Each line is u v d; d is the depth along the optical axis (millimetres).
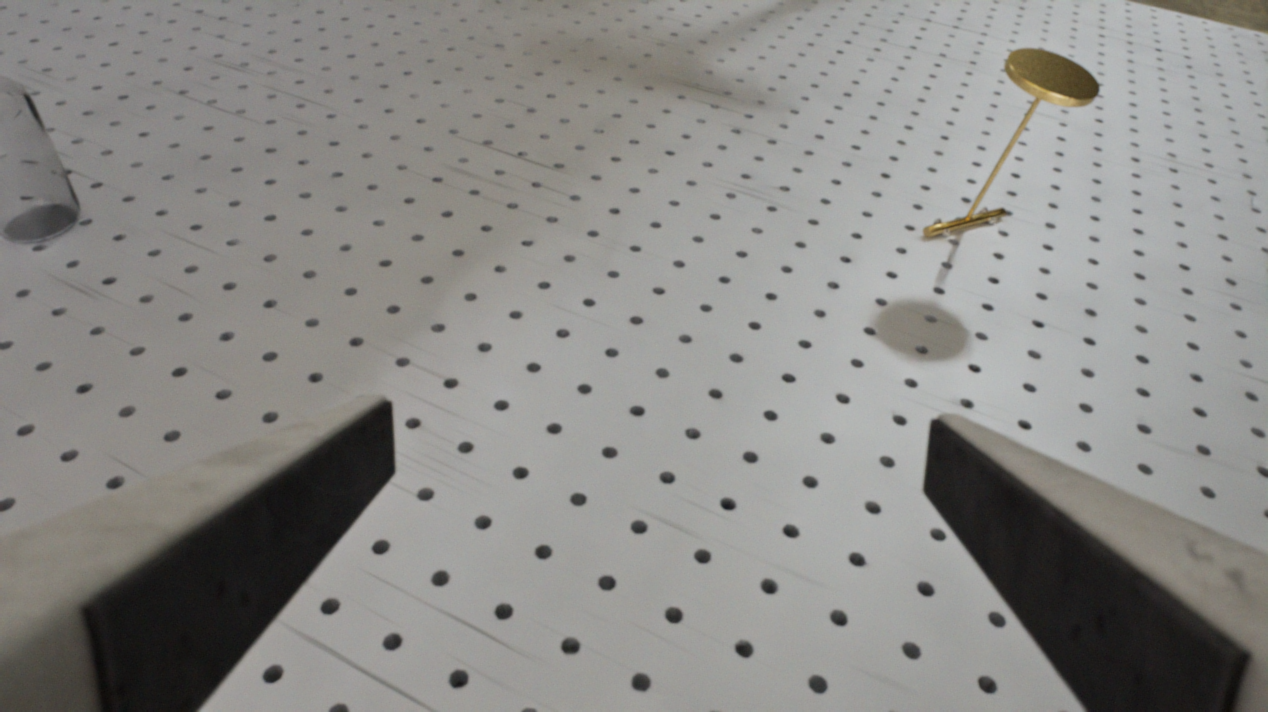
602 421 314
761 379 339
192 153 438
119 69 507
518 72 545
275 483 85
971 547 102
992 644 255
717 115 520
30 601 55
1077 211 466
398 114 488
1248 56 699
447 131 477
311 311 349
